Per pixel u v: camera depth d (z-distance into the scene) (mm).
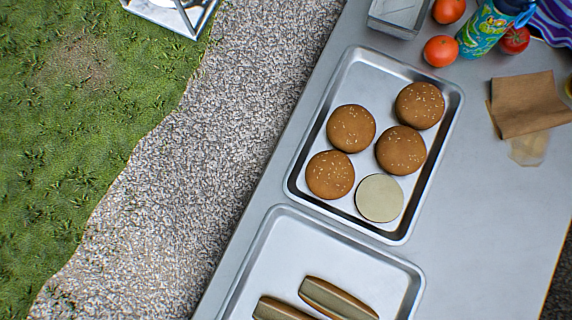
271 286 739
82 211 1671
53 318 1584
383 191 752
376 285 737
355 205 753
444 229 758
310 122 777
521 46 765
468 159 785
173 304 1590
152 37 1827
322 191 729
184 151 1715
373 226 758
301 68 1786
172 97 1768
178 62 1801
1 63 1809
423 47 833
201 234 1644
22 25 1846
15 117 1756
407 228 737
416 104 754
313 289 721
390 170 745
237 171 1695
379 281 738
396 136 744
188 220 1656
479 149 789
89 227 1651
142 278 1611
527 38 759
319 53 1800
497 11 670
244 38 1818
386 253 726
